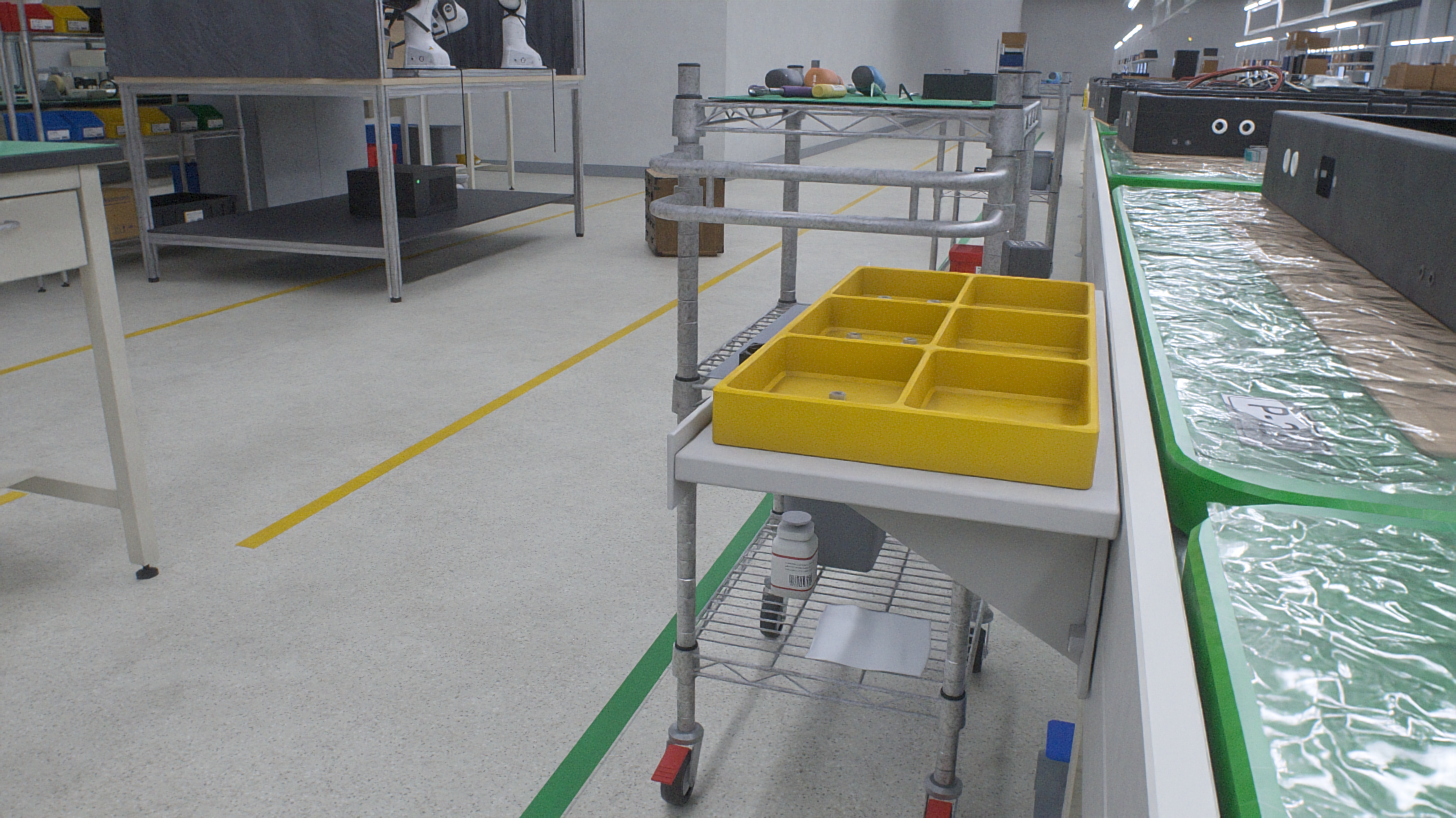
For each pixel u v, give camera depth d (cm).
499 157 942.9
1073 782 98.7
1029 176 150.9
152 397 305.6
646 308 426.6
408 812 138.5
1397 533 33.6
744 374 45.9
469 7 583.4
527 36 578.0
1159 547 33.8
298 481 246.7
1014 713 162.4
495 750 151.6
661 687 167.9
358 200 501.8
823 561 159.8
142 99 535.5
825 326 60.5
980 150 1293.6
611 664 174.1
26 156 161.8
